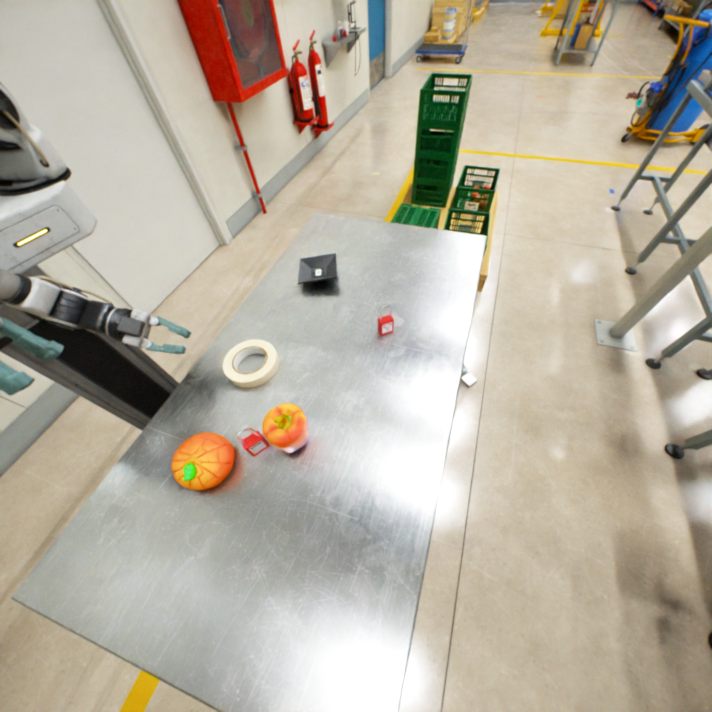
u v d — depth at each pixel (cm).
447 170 218.8
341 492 54.0
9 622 112.8
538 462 139.8
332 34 316.4
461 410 156.1
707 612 107.9
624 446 142.7
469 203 230.5
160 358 182.1
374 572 47.1
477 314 194.1
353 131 378.8
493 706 96.7
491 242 213.3
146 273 194.0
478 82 479.0
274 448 59.0
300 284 86.5
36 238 51.7
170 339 190.6
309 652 42.1
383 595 45.4
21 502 137.2
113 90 154.3
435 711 96.5
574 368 168.4
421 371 68.1
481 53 585.8
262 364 70.7
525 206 265.8
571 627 106.9
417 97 446.5
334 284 86.0
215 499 54.0
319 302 82.0
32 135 50.1
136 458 58.8
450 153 209.8
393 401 64.1
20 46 121.7
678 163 302.1
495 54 577.7
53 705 100.1
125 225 175.2
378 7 426.0
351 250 94.9
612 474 135.7
